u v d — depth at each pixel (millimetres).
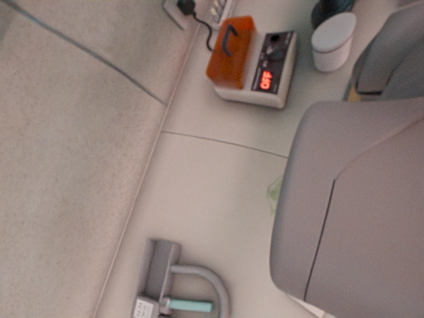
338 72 344
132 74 478
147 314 531
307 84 378
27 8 300
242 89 414
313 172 56
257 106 445
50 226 497
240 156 468
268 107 431
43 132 417
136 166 582
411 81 101
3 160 391
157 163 584
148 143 579
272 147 429
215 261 490
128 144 544
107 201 566
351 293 57
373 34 319
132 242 612
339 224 53
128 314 604
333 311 68
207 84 513
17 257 473
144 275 560
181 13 467
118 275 630
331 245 56
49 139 429
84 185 513
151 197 588
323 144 54
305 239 61
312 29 369
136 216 610
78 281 594
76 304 615
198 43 527
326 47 314
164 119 578
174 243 514
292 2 391
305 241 61
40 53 348
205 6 510
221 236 486
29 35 322
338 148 52
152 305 526
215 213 496
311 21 347
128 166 567
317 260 61
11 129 379
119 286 626
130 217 620
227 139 485
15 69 337
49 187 465
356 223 50
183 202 539
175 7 451
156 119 567
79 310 628
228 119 484
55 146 442
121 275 624
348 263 54
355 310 59
